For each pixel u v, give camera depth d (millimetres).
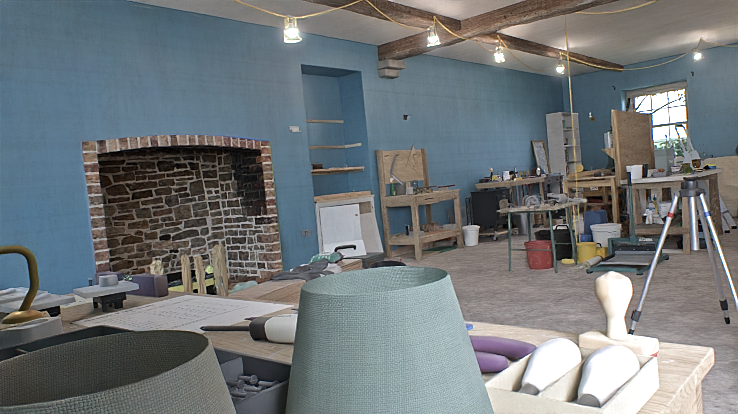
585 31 7689
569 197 5670
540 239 5957
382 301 306
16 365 244
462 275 5558
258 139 5838
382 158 7153
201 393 211
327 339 311
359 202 7303
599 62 9911
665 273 4777
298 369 328
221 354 501
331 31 6458
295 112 6263
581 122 11437
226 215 6378
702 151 10114
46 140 4386
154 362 273
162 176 5904
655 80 10494
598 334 541
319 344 315
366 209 7236
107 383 272
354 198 6875
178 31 5250
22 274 4230
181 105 5240
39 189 4336
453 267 6085
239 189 6182
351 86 7230
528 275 5242
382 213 7200
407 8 5776
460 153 8710
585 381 409
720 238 6377
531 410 394
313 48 6504
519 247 7145
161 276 1091
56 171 4429
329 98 7231
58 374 260
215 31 5544
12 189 4204
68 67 4527
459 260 6537
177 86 5218
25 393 250
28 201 4278
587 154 11419
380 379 299
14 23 4261
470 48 8031
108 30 4773
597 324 3472
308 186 6362
